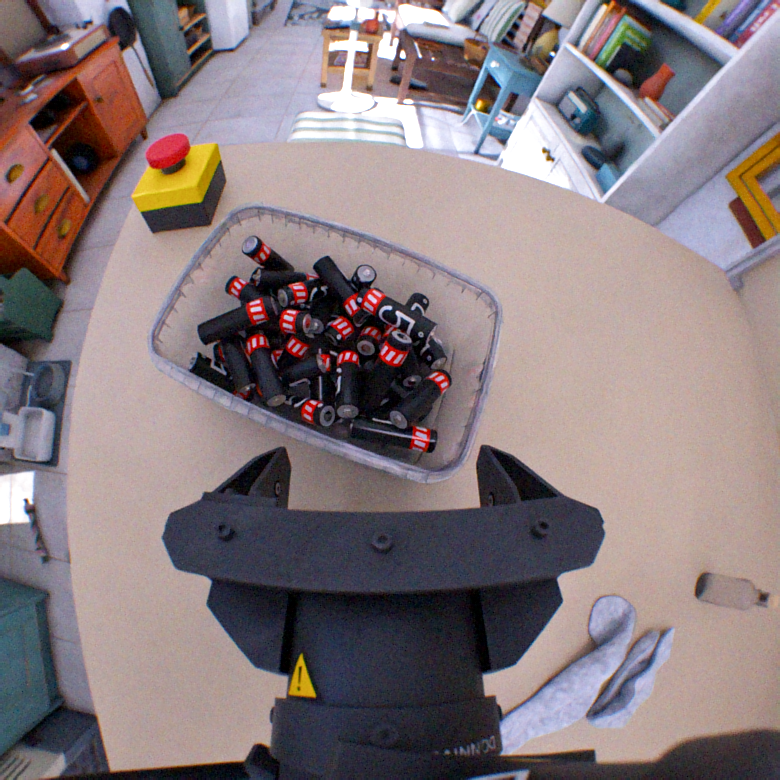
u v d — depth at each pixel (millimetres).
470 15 1406
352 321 210
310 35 1855
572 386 270
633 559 237
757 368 399
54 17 466
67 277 895
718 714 193
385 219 280
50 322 826
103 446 185
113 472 183
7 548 601
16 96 411
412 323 179
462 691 52
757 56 230
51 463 742
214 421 210
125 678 135
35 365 804
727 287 445
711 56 393
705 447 296
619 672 193
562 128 955
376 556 64
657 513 255
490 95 1869
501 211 315
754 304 412
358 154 303
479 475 143
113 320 211
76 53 508
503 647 68
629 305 321
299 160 287
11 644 403
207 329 168
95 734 459
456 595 76
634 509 251
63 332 869
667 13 337
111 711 121
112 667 135
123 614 153
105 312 210
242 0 1336
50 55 452
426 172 311
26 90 419
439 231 288
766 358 395
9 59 391
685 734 180
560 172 1005
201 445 204
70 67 530
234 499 79
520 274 292
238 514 71
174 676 147
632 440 270
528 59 1015
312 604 73
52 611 593
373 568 62
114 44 635
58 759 313
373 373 185
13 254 617
